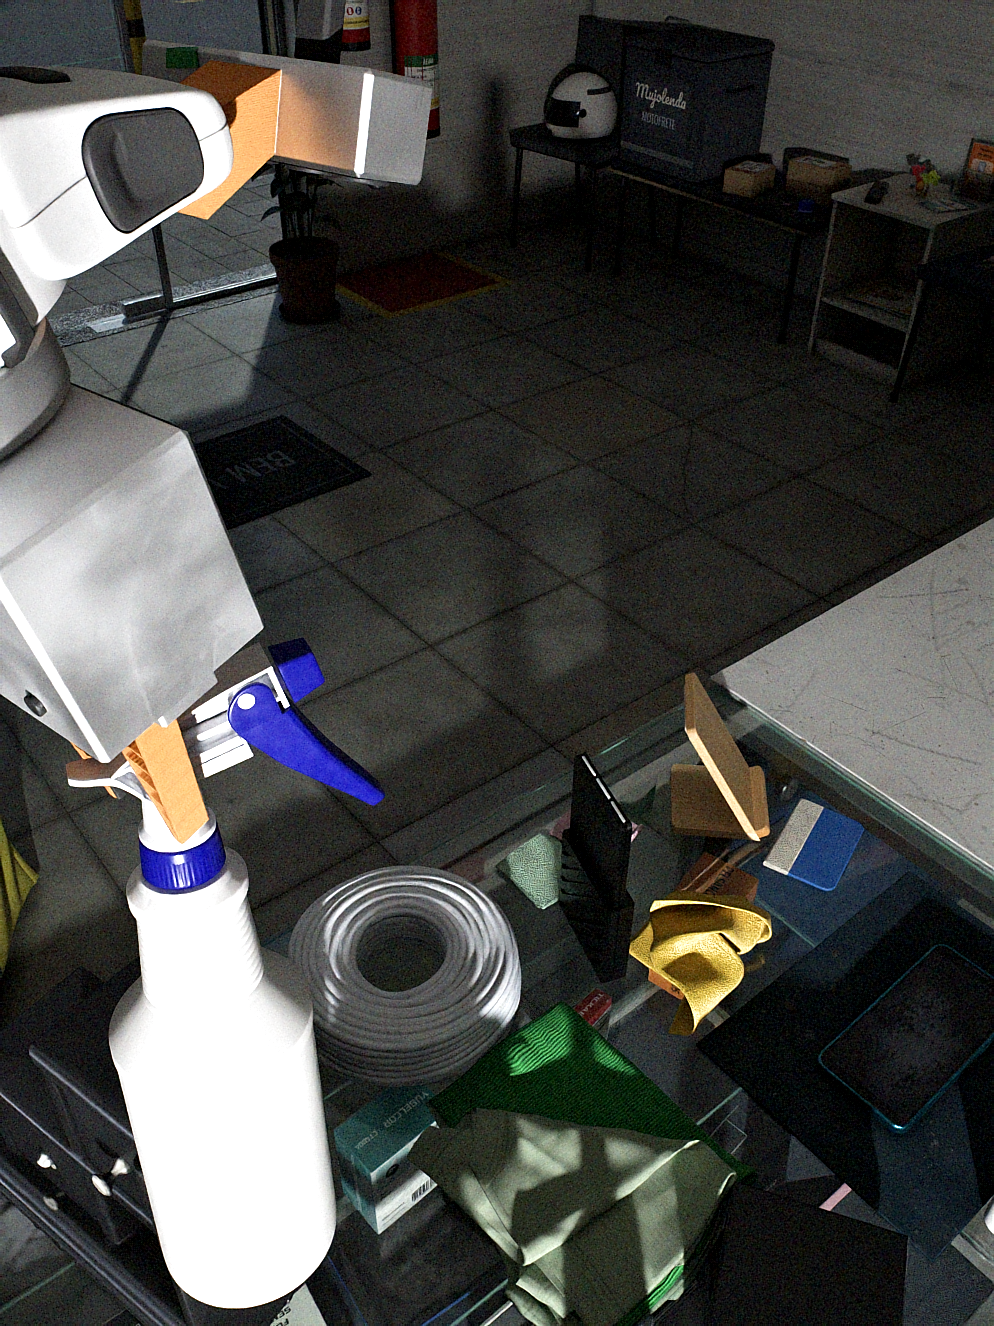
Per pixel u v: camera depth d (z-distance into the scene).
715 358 4.089
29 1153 0.726
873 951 0.896
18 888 2.093
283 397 3.824
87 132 0.239
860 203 3.708
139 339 4.199
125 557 0.249
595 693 2.626
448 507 3.270
